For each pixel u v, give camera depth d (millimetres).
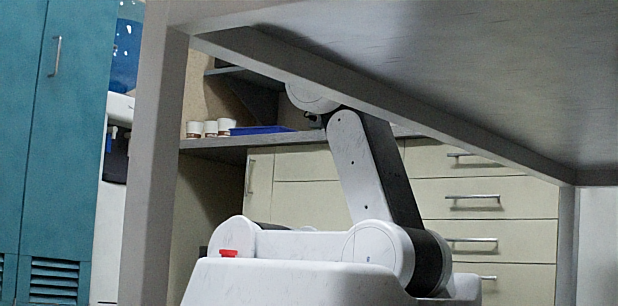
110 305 3006
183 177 3779
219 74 3901
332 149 1769
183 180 3778
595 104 1483
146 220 1007
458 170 2870
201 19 1008
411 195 1754
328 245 1692
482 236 2776
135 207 1022
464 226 2822
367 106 1435
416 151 2982
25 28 2608
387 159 1744
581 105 1500
